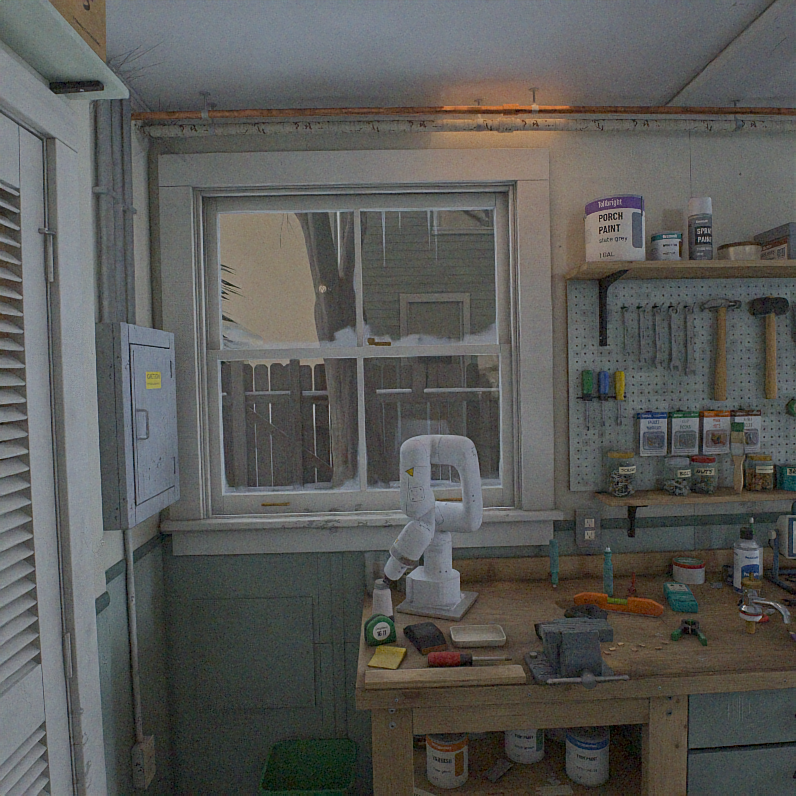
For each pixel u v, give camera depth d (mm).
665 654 1330
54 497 1124
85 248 1263
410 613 1604
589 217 1692
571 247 1841
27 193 1055
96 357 1379
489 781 1463
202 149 1802
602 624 1216
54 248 1119
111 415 1384
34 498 1058
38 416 1079
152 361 1558
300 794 1584
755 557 1650
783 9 1288
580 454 1839
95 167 1454
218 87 1627
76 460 1170
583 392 1813
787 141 1849
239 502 1874
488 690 1215
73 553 1147
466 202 1905
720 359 1799
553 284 1843
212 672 1847
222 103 1724
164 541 1836
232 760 1864
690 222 1712
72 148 1173
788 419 1853
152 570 1757
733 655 1312
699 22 1355
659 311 1831
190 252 1791
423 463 1504
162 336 1644
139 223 1722
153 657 1740
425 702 1212
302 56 1480
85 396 1251
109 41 1380
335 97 1708
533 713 1270
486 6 1290
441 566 1625
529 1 1274
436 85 1650
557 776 1473
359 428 1880
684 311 1817
